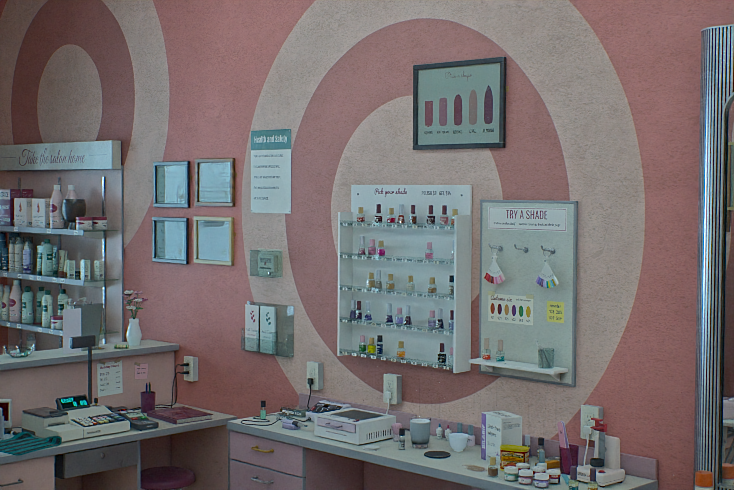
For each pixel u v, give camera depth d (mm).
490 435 4221
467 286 4525
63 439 4969
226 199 5580
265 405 4982
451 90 4580
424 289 4696
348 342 4976
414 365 4766
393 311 4819
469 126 4521
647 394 4011
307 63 5168
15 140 6982
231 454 4949
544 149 4286
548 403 4303
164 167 5923
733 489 3638
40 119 6774
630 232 4041
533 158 4321
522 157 4357
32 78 6825
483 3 4467
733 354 3640
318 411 4930
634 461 4026
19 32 6916
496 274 4388
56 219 6285
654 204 3972
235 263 5557
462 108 4543
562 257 4225
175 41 5843
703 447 3715
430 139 4663
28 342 6743
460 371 4512
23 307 6554
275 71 5320
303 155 5202
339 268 4925
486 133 4463
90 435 5062
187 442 5811
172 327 5924
